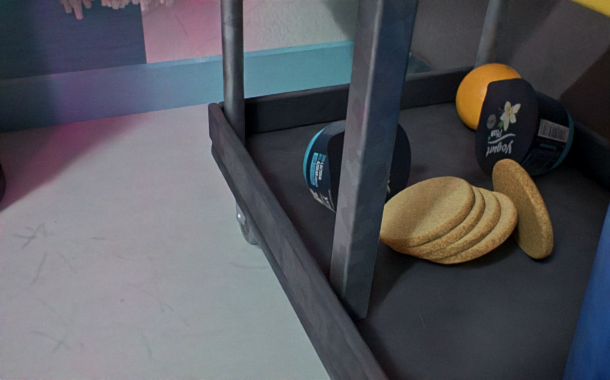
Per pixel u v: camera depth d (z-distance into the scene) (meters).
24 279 0.675
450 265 0.521
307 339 0.624
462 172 0.644
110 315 0.638
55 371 0.577
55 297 0.655
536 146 0.584
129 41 0.931
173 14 0.934
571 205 0.603
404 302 0.483
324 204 0.549
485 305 0.484
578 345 0.338
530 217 0.490
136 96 0.981
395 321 0.466
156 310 0.647
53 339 0.608
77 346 0.603
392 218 0.524
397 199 0.548
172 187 0.832
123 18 0.908
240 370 0.588
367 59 0.336
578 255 0.541
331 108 0.707
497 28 0.713
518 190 0.495
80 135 0.933
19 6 0.843
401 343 0.448
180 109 1.017
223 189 0.834
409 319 0.468
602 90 0.671
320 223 0.560
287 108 0.683
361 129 0.359
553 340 0.457
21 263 0.696
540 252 0.497
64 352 0.596
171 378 0.577
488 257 0.532
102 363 0.587
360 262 0.425
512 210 0.498
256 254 0.728
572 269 0.525
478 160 0.658
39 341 0.605
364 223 0.403
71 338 0.610
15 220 0.758
